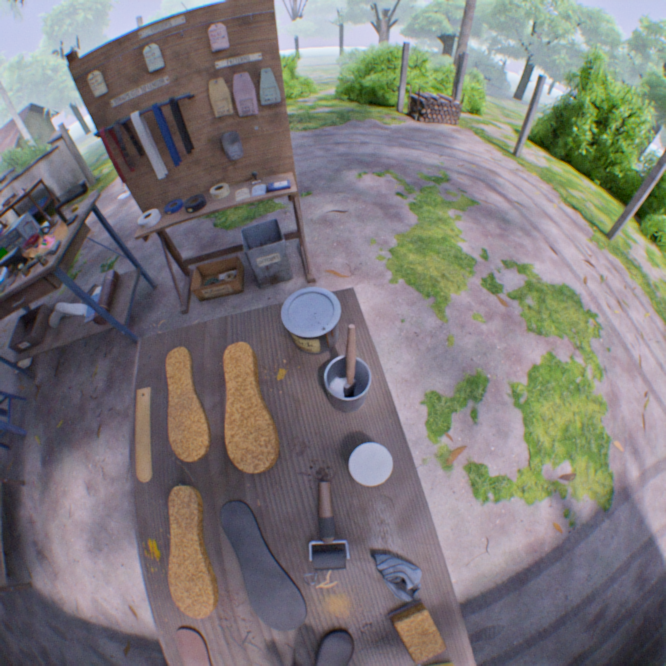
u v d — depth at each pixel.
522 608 0.601
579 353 1.303
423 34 7.270
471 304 1.509
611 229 1.941
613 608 0.424
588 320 1.430
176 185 1.066
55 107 5.836
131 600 0.593
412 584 0.259
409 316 1.466
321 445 0.408
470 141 3.169
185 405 0.428
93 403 1.153
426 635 0.207
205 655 0.181
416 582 0.262
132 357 1.330
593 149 2.715
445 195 2.182
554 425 1.081
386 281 1.604
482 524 0.874
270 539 0.322
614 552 0.626
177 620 0.217
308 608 0.259
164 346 0.507
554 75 5.438
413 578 0.263
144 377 0.467
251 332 0.525
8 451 0.856
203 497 0.352
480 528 0.865
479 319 1.450
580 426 1.061
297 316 0.443
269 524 0.336
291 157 1.150
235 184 1.178
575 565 0.659
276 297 1.549
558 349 1.326
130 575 0.673
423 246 1.773
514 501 0.911
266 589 0.269
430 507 0.941
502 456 1.035
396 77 3.600
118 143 0.746
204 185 1.128
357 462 0.331
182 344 0.510
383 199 2.109
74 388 1.193
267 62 0.720
